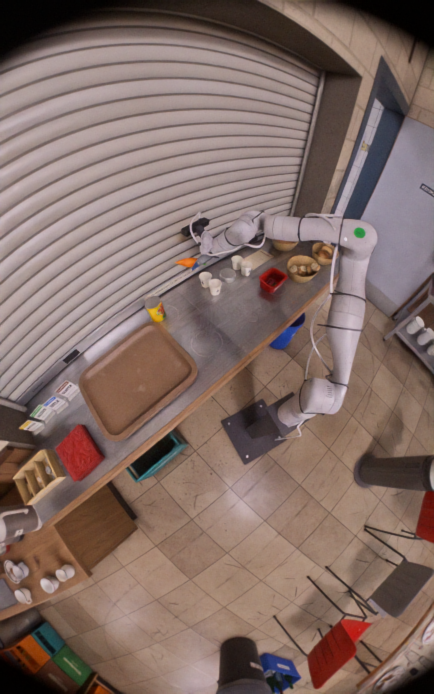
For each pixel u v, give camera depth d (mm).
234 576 1001
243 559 1073
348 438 1490
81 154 294
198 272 1044
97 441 656
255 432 1259
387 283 1850
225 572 1019
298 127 593
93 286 650
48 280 492
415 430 1474
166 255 807
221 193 727
